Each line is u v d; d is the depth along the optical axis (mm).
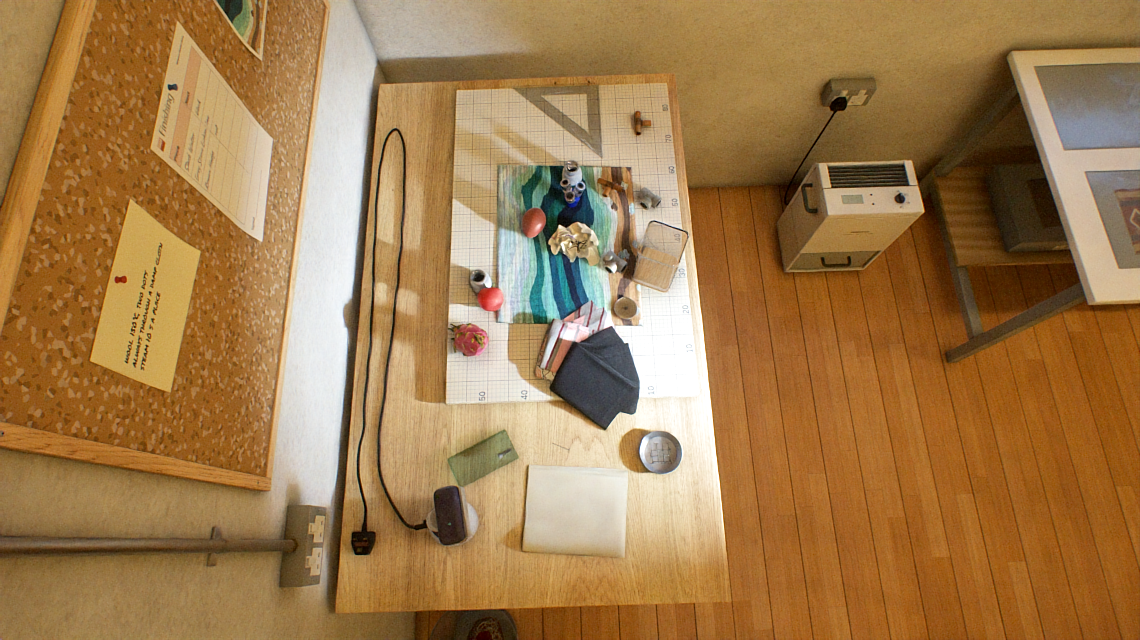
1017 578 2166
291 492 1250
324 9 1472
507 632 2137
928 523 2232
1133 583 2152
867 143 2432
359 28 1771
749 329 2488
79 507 710
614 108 1794
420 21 1803
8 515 619
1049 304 1889
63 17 703
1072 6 1810
